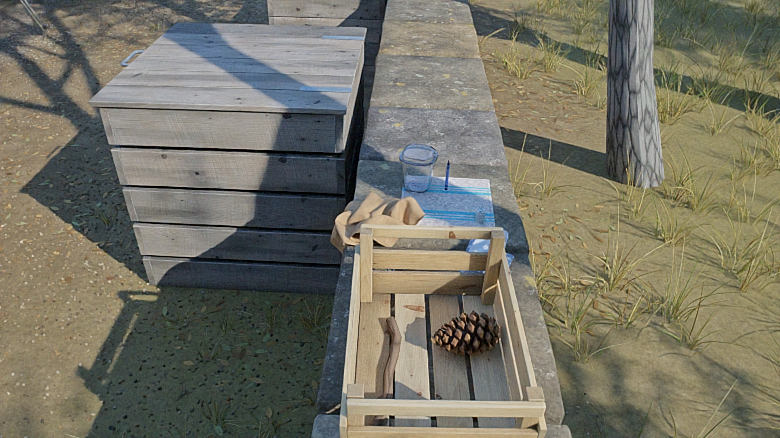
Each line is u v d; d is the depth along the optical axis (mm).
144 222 2127
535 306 1222
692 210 2798
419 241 1399
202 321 2131
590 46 4392
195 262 2198
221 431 1758
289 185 1973
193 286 2273
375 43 3751
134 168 1958
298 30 2403
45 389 1856
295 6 3625
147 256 2215
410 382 1040
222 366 1963
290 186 1976
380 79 2202
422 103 2033
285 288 2257
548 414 1015
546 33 4883
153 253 2181
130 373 1921
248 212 2048
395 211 1388
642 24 2584
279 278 2228
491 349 1108
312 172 1939
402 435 830
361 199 1535
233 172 1952
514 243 1396
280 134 1859
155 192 2014
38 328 2070
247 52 2180
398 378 1047
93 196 2785
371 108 1990
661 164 2991
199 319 2087
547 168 2878
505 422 975
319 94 1876
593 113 3690
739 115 3424
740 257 2488
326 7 3621
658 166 2947
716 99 3909
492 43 4289
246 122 1838
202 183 1983
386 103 2034
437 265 1176
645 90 2717
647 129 2817
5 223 2580
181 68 2039
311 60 2128
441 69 2301
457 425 969
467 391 1027
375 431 826
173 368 1948
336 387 1040
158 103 1803
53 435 1720
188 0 5582
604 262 2291
